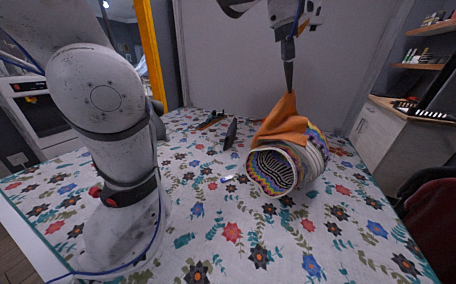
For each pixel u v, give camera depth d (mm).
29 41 198
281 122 546
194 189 493
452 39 1321
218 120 1023
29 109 987
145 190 325
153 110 733
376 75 706
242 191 491
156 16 1908
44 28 197
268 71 938
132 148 270
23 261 959
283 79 920
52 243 342
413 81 1588
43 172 544
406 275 308
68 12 200
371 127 1560
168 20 2080
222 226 387
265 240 360
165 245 344
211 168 589
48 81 153
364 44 707
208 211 424
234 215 415
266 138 490
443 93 771
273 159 647
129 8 5704
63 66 148
